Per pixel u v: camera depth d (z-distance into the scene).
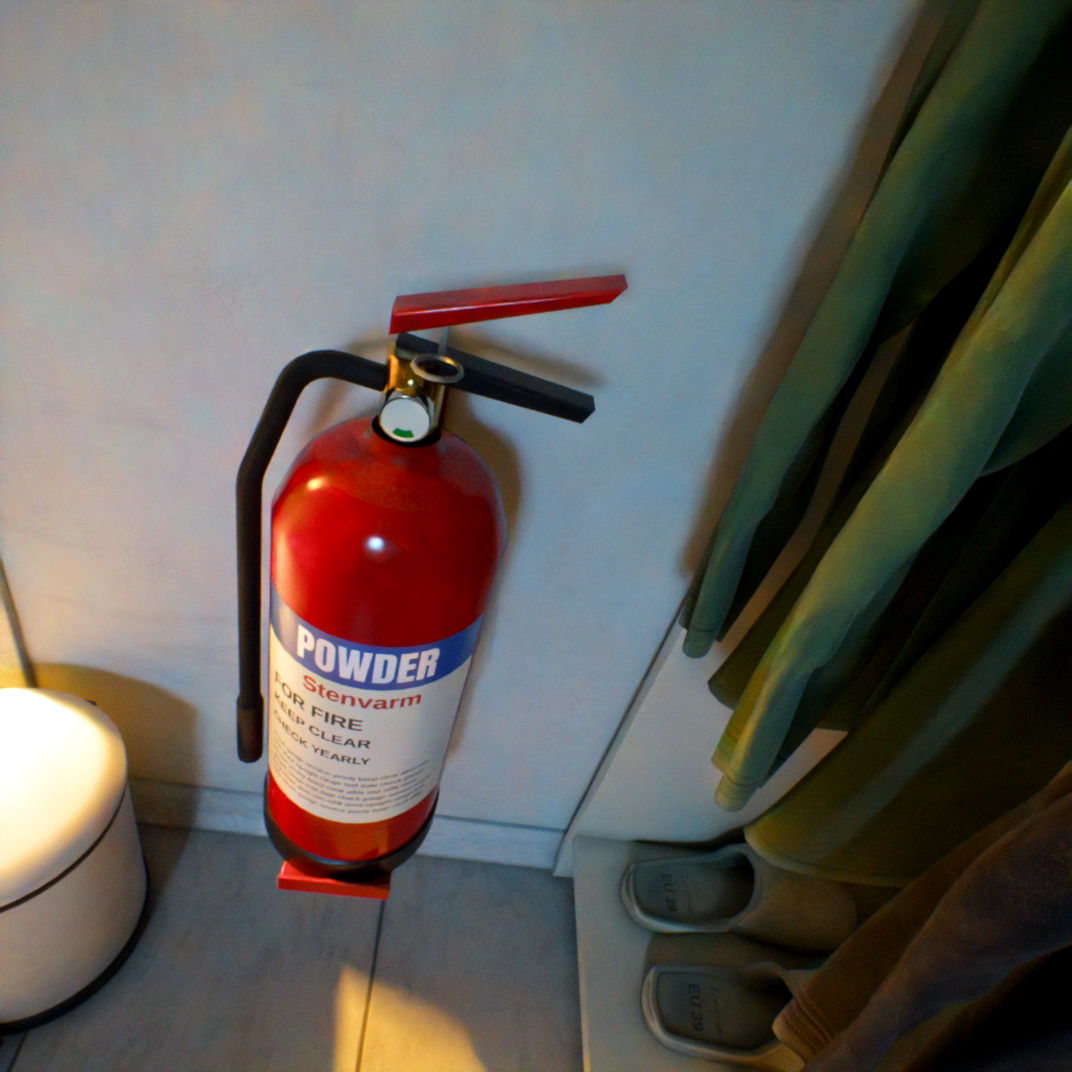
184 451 0.536
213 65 0.386
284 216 0.434
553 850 0.879
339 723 0.467
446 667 0.462
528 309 0.360
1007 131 0.299
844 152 0.416
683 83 0.393
